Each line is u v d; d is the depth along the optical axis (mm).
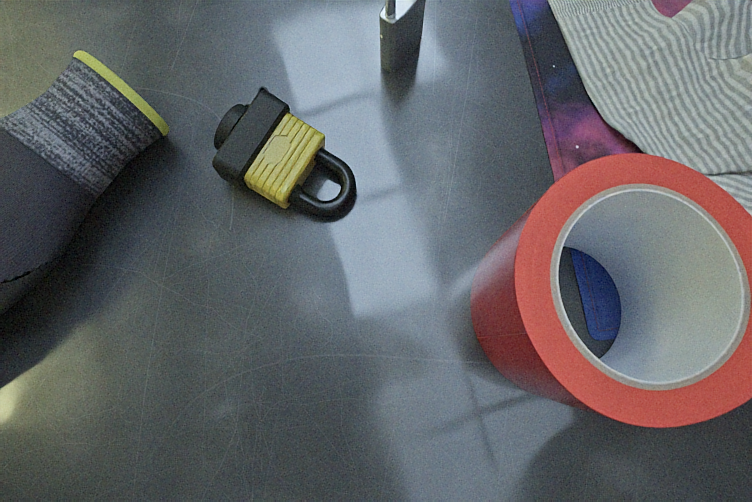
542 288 169
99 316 266
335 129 293
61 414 253
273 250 275
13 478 246
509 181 285
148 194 283
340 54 305
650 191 177
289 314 266
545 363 163
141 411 254
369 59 304
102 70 239
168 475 246
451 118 295
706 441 250
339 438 251
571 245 270
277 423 253
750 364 162
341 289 270
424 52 306
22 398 255
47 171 232
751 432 252
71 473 246
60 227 240
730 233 173
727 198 176
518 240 175
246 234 277
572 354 164
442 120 294
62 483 245
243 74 302
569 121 293
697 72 288
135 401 255
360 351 262
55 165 233
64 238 244
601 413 159
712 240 178
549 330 166
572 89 299
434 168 287
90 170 244
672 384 161
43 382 257
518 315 170
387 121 294
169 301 268
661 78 287
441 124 294
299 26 311
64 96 239
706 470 247
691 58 288
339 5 314
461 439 251
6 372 258
